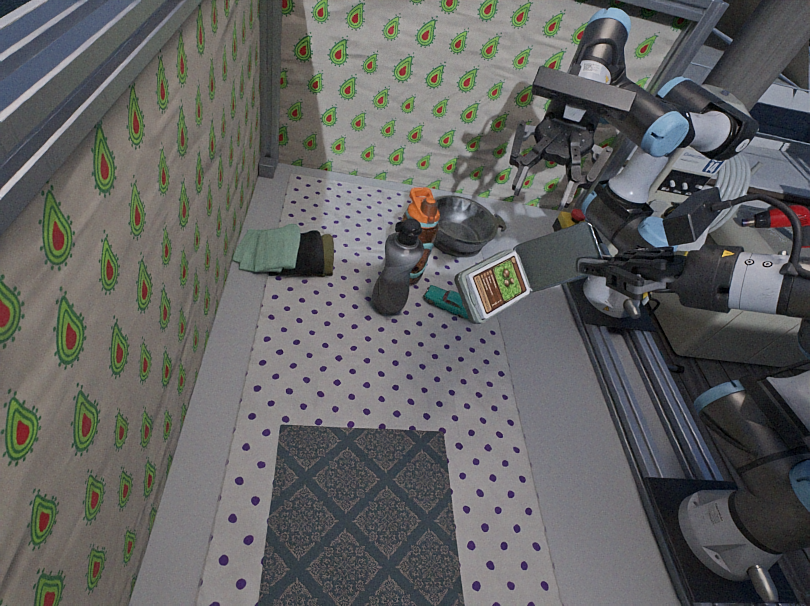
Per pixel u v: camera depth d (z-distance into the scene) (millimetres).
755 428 622
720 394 664
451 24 956
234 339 809
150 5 316
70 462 359
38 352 299
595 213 985
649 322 1017
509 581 641
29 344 289
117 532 475
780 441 604
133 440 491
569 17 951
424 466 727
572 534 706
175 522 601
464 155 1194
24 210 269
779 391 618
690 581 650
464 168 1224
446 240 1054
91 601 430
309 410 750
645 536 729
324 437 723
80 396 363
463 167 1222
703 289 484
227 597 559
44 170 220
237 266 925
